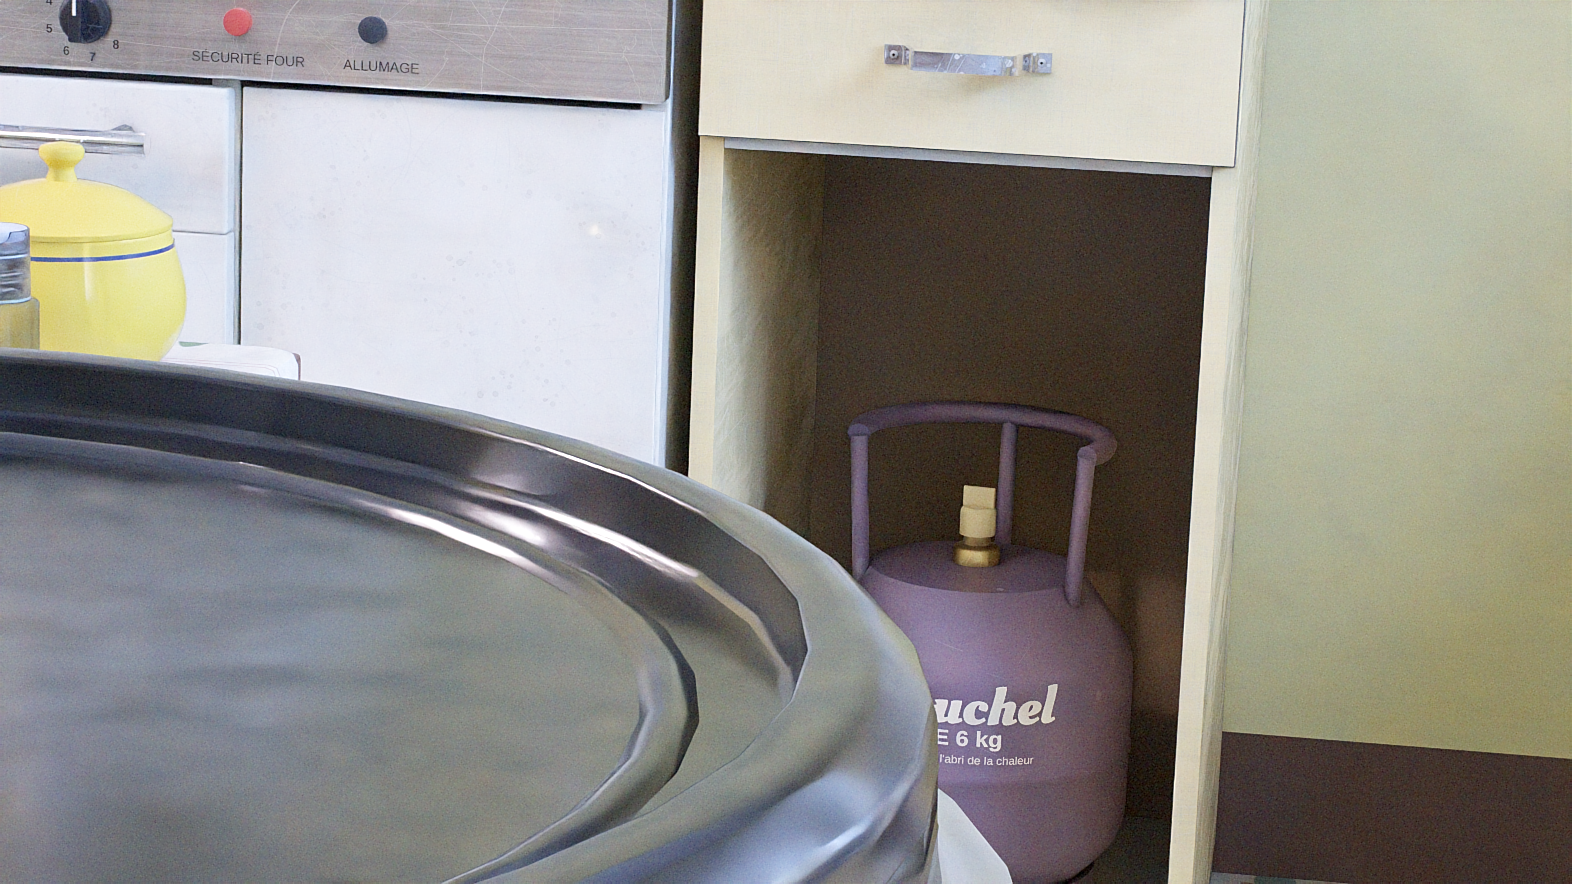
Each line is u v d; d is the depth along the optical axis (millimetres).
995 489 3197
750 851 511
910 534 3540
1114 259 3464
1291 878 3562
